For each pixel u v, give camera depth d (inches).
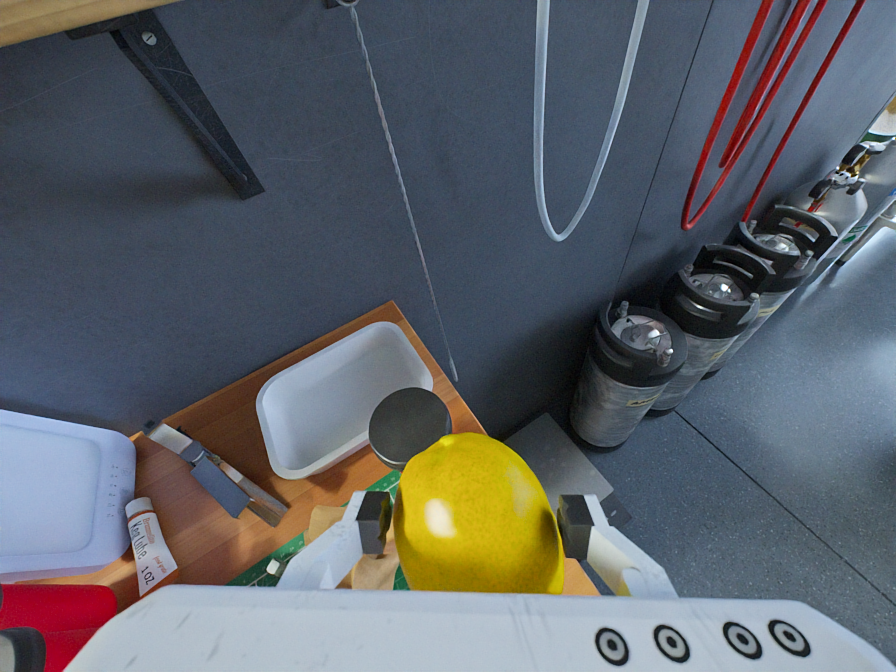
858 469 43.80
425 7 13.08
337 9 11.82
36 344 13.48
